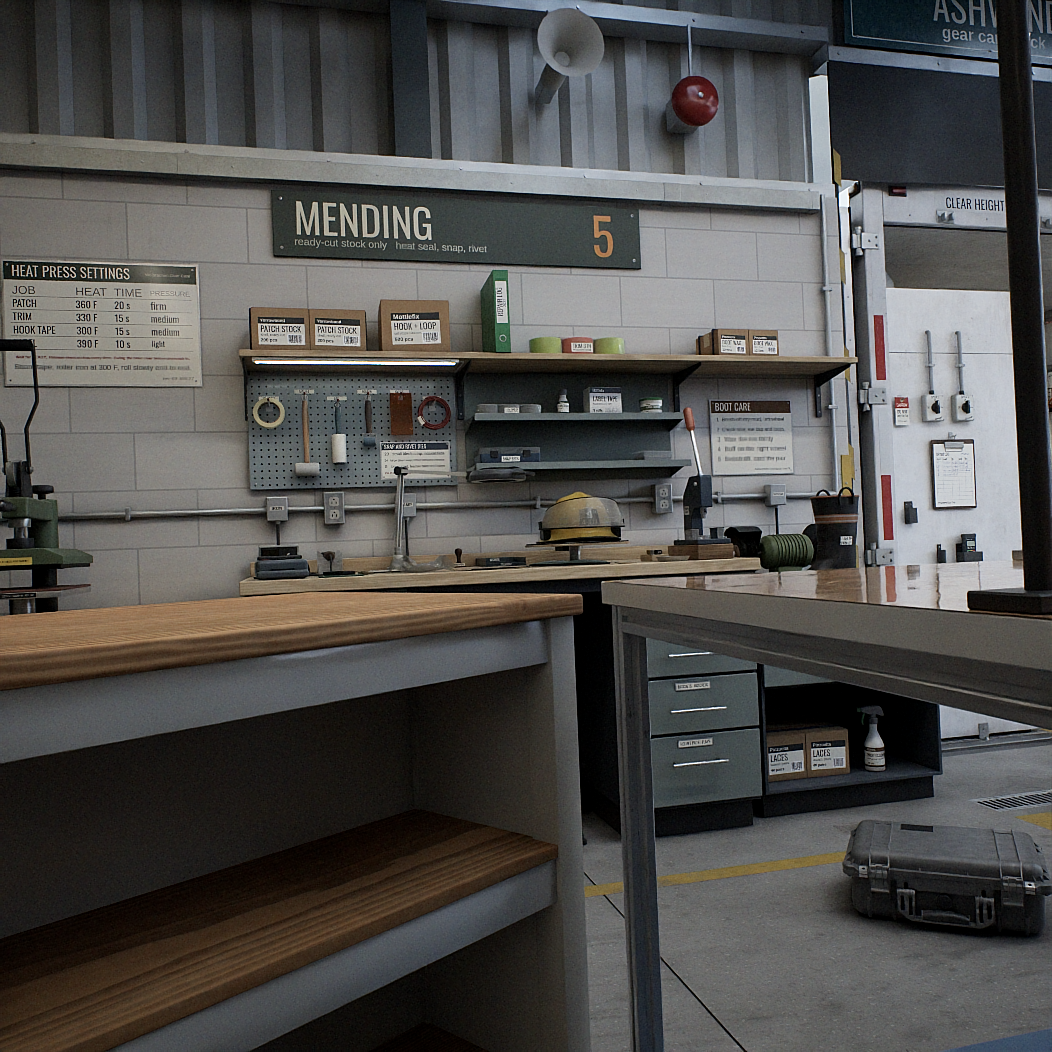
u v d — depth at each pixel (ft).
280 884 3.611
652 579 4.039
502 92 12.308
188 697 2.761
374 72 11.930
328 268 11.163
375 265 11.302
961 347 13.879
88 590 9.488
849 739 12.601
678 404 12.187
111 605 10.480
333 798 4.236
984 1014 6.026
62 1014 2.639
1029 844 7.577
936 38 13.381
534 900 3.849
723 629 3.023
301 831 4.103
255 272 10.955
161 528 10.630
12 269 10.298
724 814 10.082
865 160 13.083
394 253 11.316
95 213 10.542
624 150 12.672
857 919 7.583
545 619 3.972
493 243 11.623
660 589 3.438
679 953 7.093
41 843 3.305
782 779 10.701
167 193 10.736
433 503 11.327
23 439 10.302
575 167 12.447
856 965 6.779
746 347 11.659
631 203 12.138
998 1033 5.793
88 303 10.481
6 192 10.322
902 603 2.159
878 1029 5.896
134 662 2.589
